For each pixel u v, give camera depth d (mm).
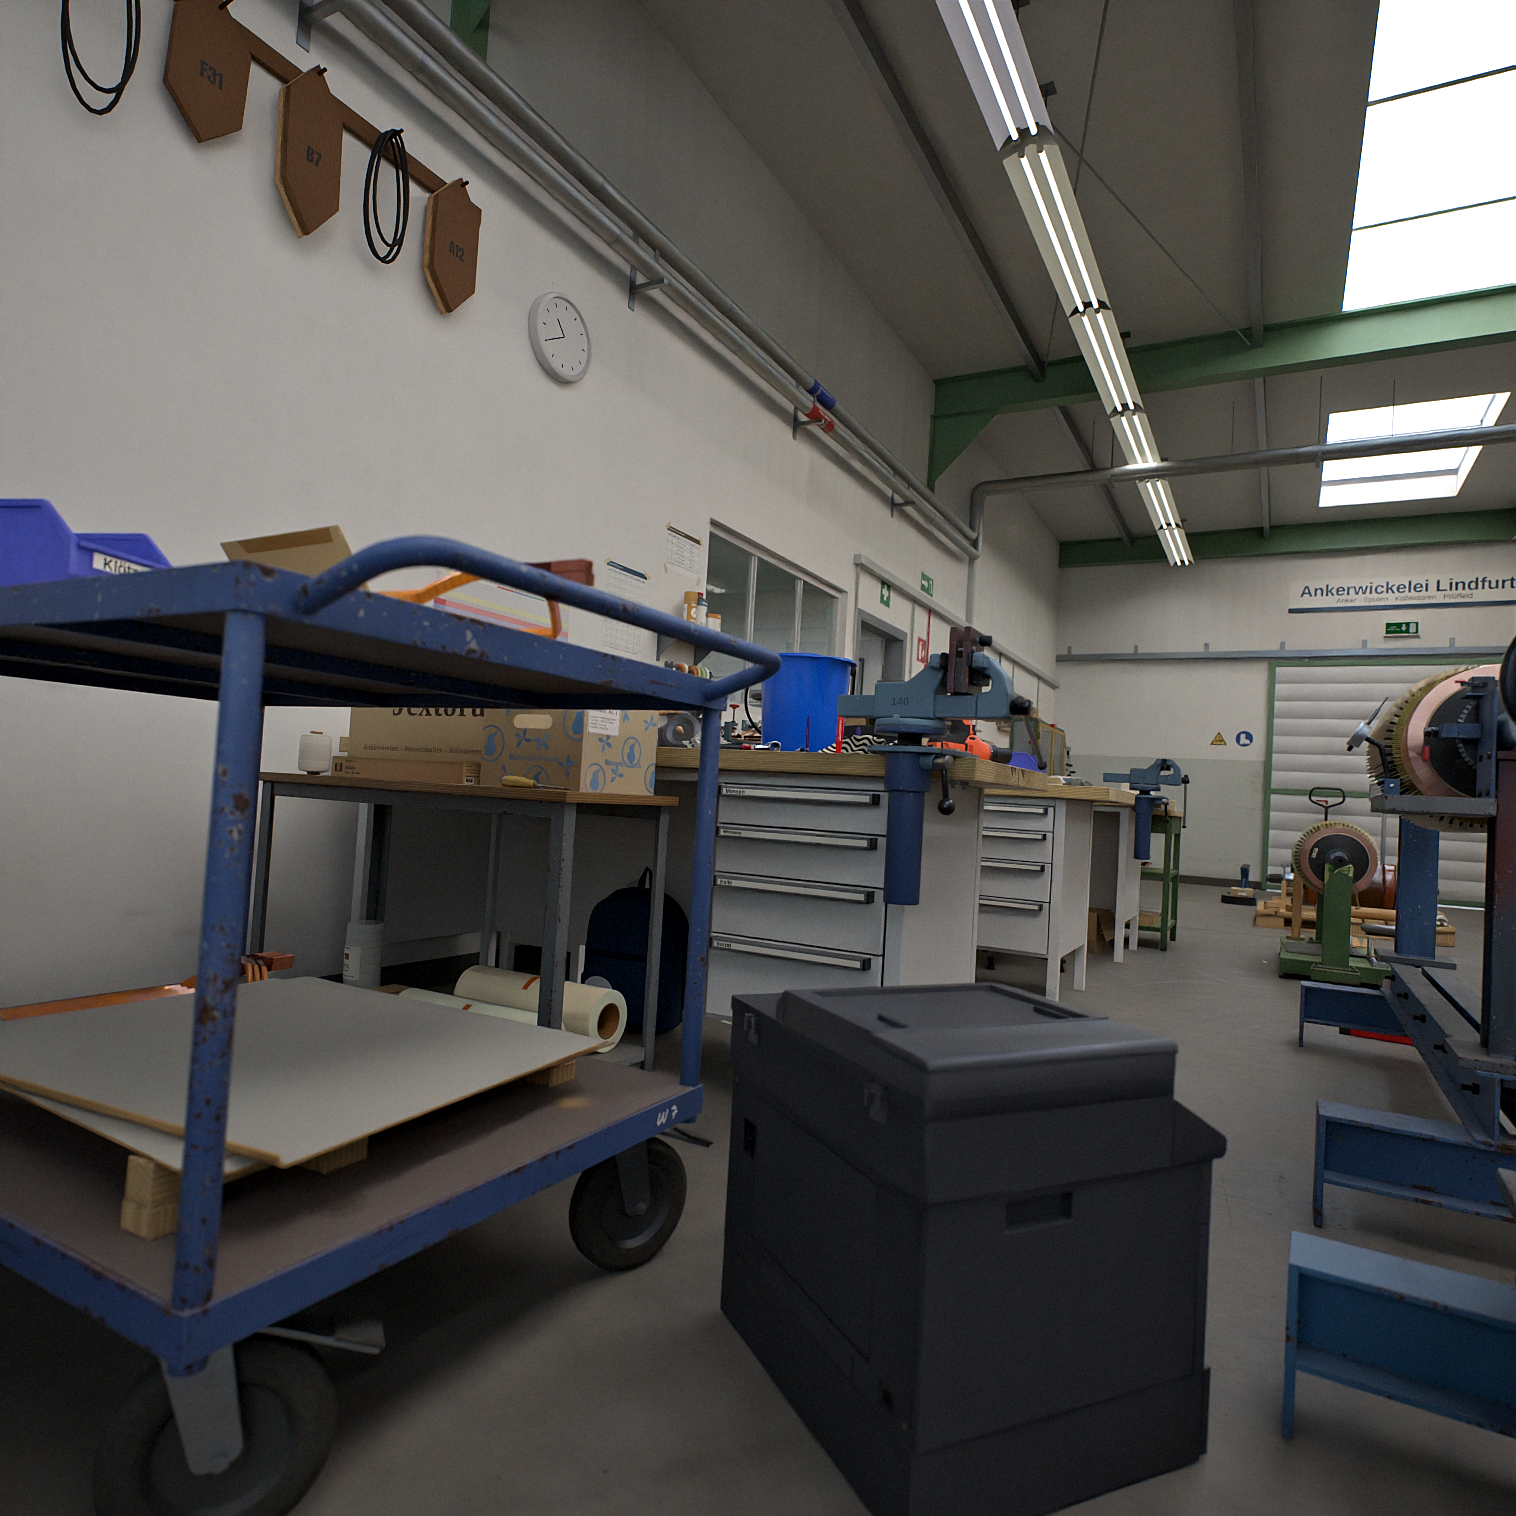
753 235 5088
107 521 2365
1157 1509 1019
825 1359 1087
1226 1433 1153
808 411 5416
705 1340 1283
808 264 5666
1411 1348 1134
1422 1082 2845
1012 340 6942
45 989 2283
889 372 6849
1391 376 7145
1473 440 6752
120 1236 896
